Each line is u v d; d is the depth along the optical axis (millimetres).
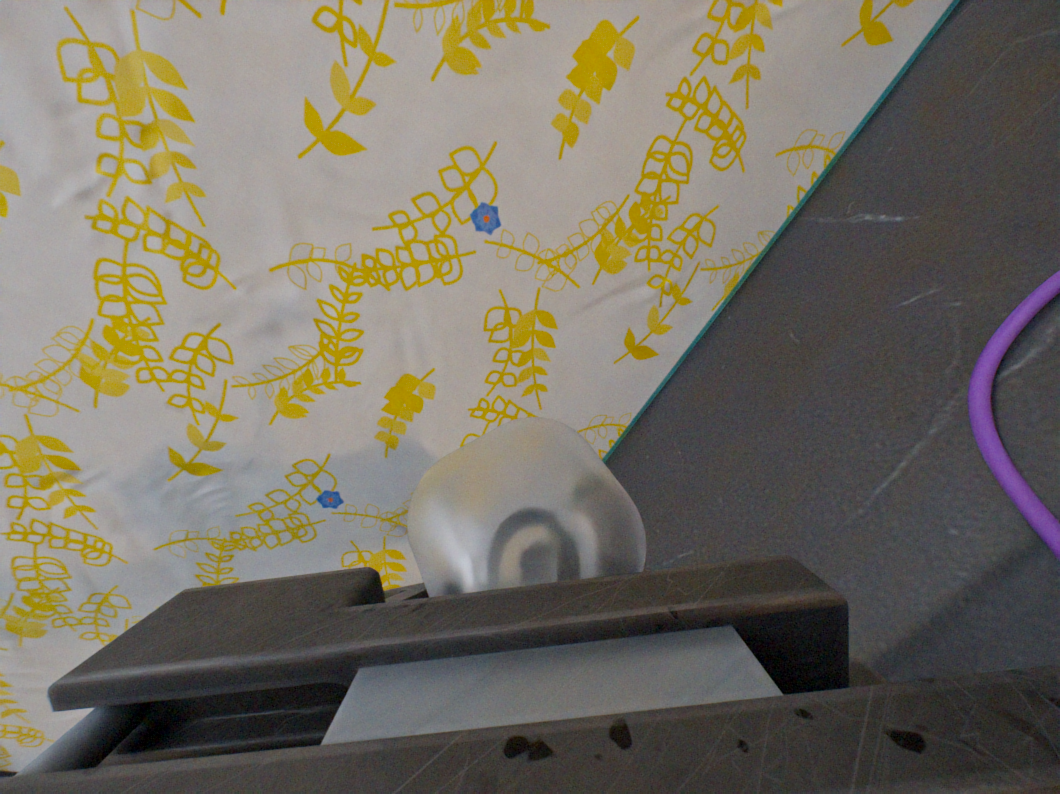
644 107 241
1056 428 134
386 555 346
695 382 295
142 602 320
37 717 349
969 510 142
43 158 202
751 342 267
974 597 132
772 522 200
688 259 286
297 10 197
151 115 203
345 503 317
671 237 277
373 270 251
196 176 216
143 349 246
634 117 243
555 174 248
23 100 192
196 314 243
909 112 243
